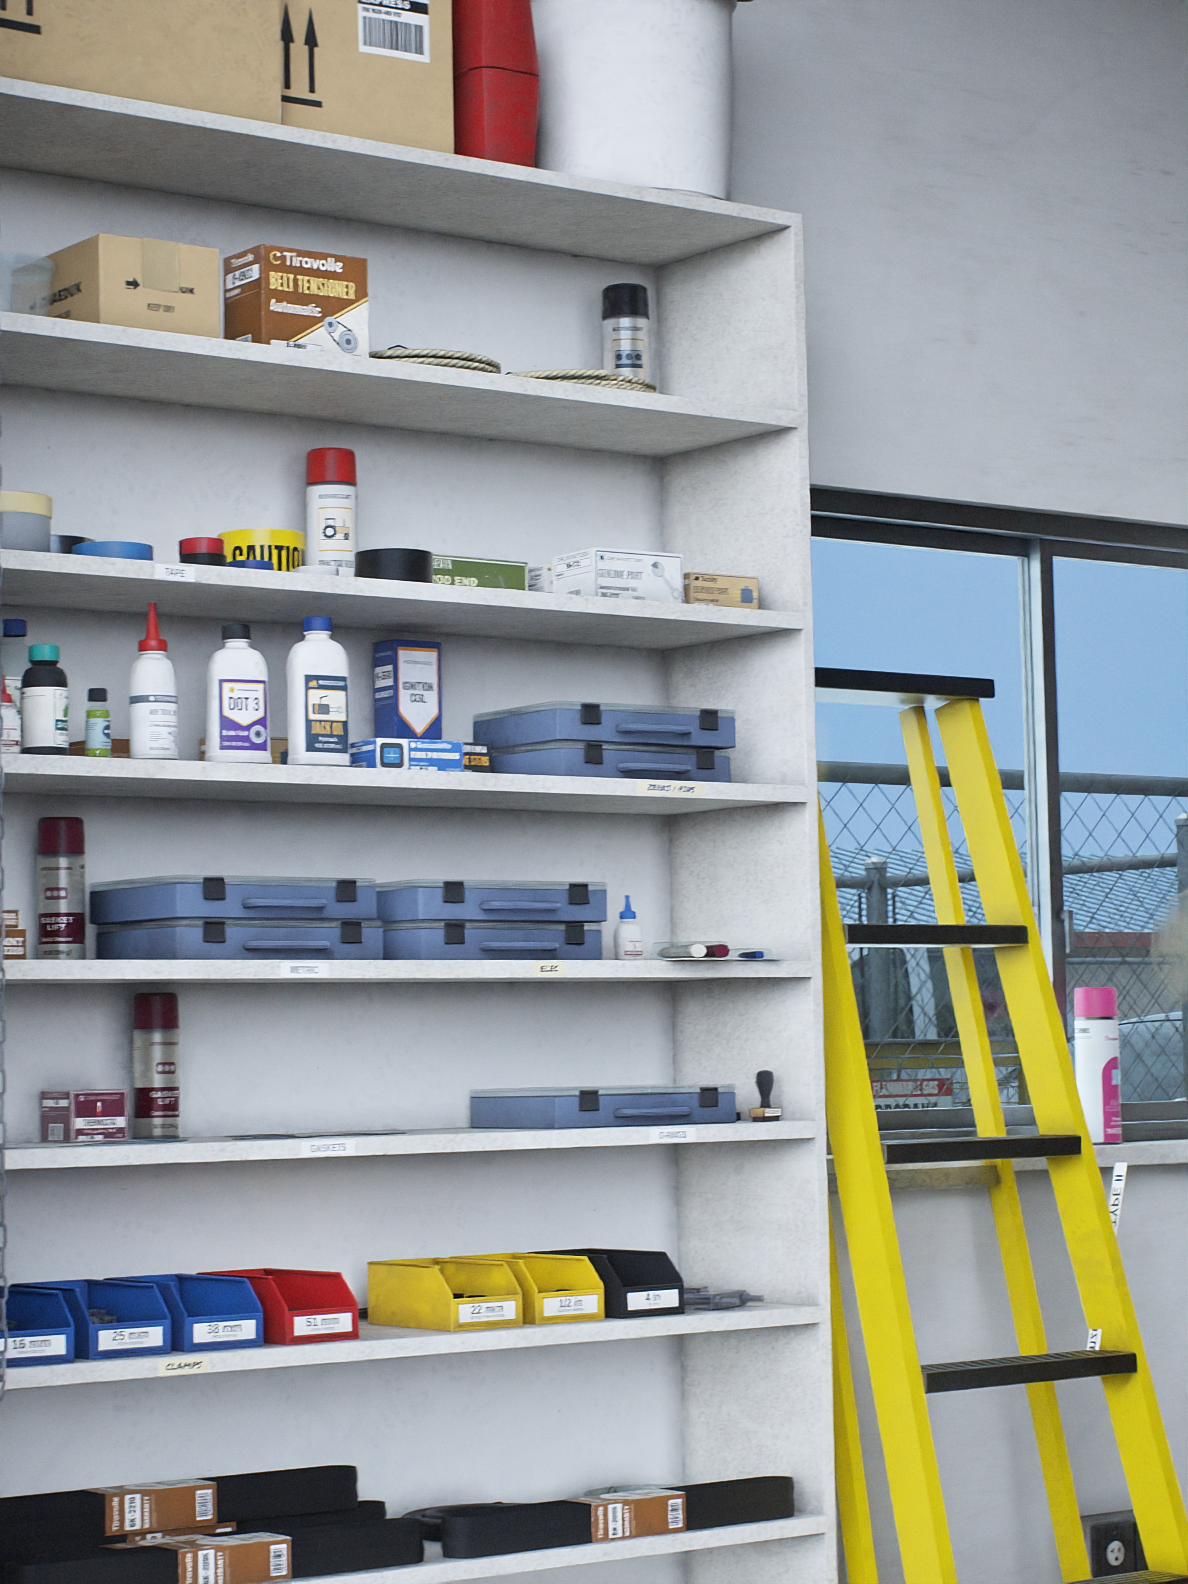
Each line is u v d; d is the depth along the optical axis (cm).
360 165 432.7
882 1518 501.2
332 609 436.8
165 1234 432.7
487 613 443.8
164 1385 431.0
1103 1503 528.1
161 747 407.7
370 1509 436.2
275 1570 406.8
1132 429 549.4
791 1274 462.3
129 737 434.8
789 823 465.5
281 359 417.3
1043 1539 520.0
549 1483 465.2
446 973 425.2
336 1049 449.9
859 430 514.2
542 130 463.9
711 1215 475.8
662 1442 477.2
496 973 429.7
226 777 408.3
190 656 441.1
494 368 442.2
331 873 451.5
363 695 456.6
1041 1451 490.8
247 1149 406.3
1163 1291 539.3
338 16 434.5
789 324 468.7
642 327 478.3
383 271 463.6
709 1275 475.7
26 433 429.2
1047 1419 489.9
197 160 428.7
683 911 482.7
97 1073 428.6
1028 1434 519.8
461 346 470.4
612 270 487.2
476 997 463.9
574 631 464.4
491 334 473.6
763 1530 448.7
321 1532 417.2
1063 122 545.2
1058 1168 490.8
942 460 524.0
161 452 440.7
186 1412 432.6
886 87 522.7
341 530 445.9
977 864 503.0
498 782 432.1
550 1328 430.7
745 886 472.3
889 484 517.0
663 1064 482.2
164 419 441.3
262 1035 443.4
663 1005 483.0
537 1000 470.0
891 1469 455.7
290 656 422.5
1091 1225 485.9
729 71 466.6
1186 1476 539.4
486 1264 438.2
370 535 459.1
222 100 417.1
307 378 427.9
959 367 527.5
